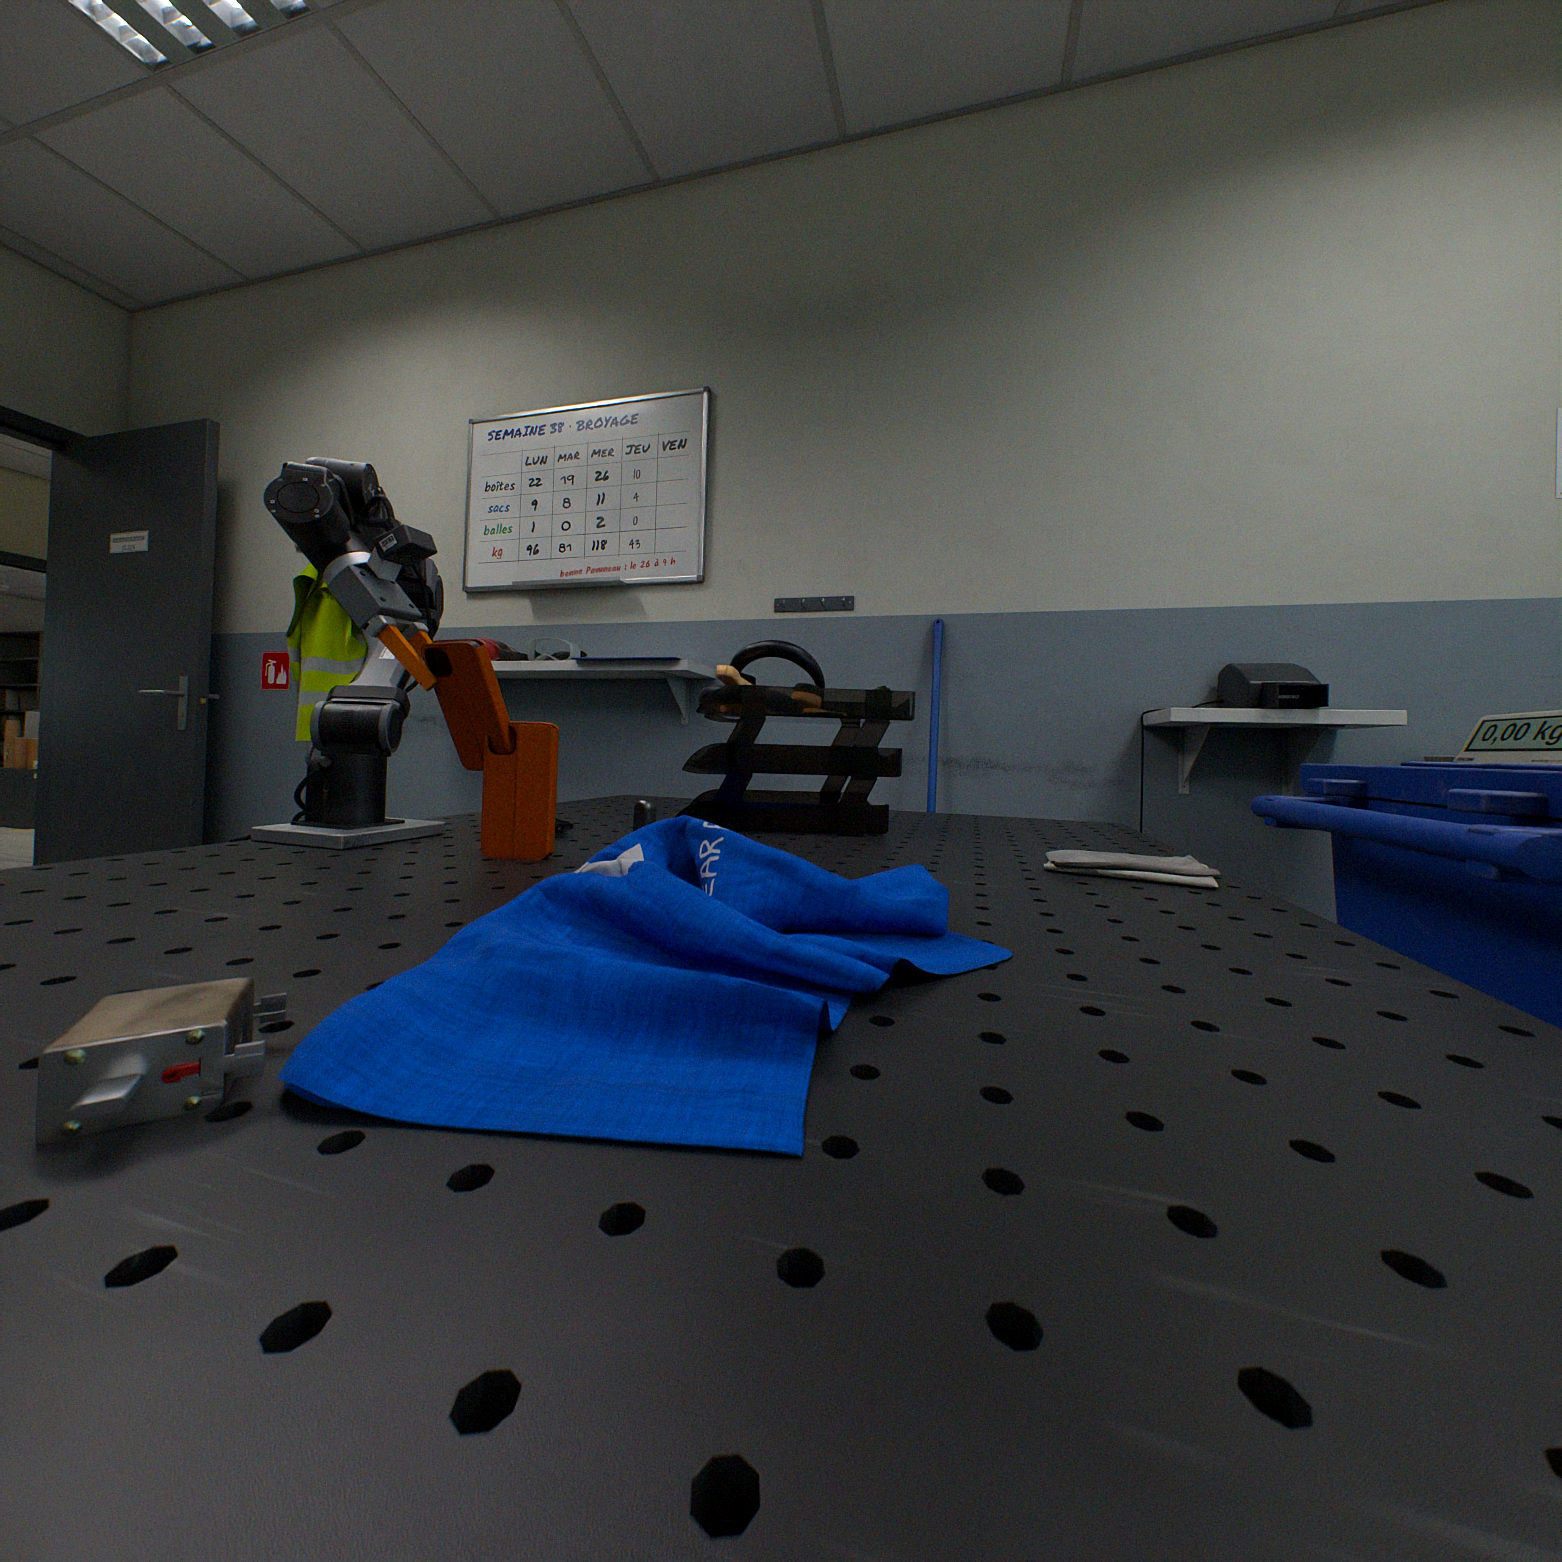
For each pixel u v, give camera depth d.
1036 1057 0.270
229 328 2.509
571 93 1.711
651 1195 0.180
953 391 1.726
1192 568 1.558
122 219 2.184
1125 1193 0.188
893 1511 0.107
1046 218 1.668
